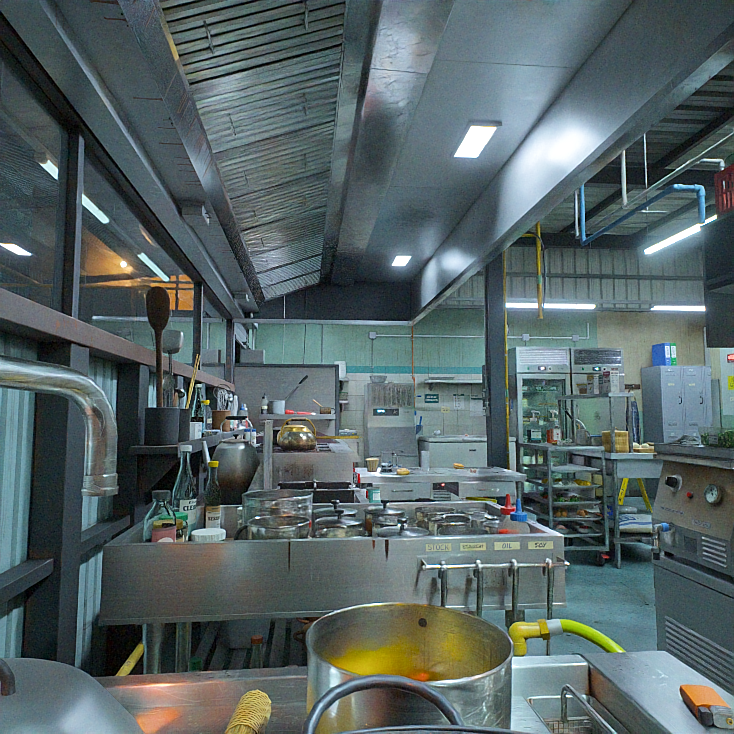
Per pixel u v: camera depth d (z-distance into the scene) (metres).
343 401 7.455
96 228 5.874
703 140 4.928
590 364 7.344
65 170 1.776
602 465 4.373
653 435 7.893
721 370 5.520
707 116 4.691
